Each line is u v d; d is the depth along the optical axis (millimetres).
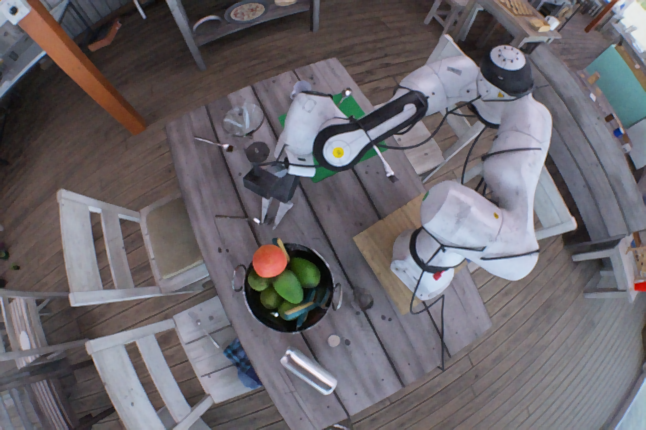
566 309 1506
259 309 647
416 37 1996
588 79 1601
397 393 1316
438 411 1294
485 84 401
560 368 1385
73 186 1440
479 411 1299
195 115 801
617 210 1051
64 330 1186
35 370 1038
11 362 985
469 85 444
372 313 696
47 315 1184
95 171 1489
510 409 1303
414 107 444
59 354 1079
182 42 1819
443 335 687
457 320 706
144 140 1568
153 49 1792
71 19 1496
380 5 2093
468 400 1317
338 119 517
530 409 1301
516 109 374
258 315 626
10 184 1368
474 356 1391
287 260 666
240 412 1222
